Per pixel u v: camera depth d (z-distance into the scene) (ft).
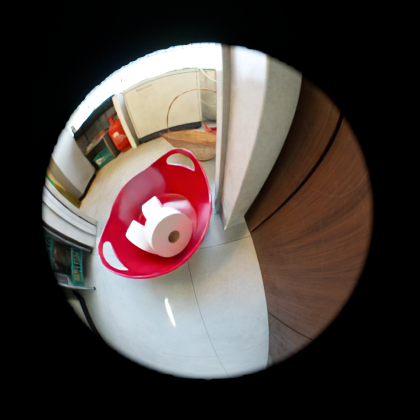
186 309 0.795
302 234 0.310
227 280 0.972
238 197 0.597
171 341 0.453
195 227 1.265
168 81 0.906
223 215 1.108
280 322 0.282
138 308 0.707
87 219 0.997
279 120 0.176
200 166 0.951
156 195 1.477
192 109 2.145
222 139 0.484
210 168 1.773
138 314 0.647
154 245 0.692
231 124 0.366
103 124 1.466
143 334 0.421
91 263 0.885
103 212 1.462
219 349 0.386
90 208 1.570
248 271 1.002
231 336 0.537
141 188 1.278
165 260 0.980
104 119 1.274
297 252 0.337
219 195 1.015
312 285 0.182
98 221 1.359
